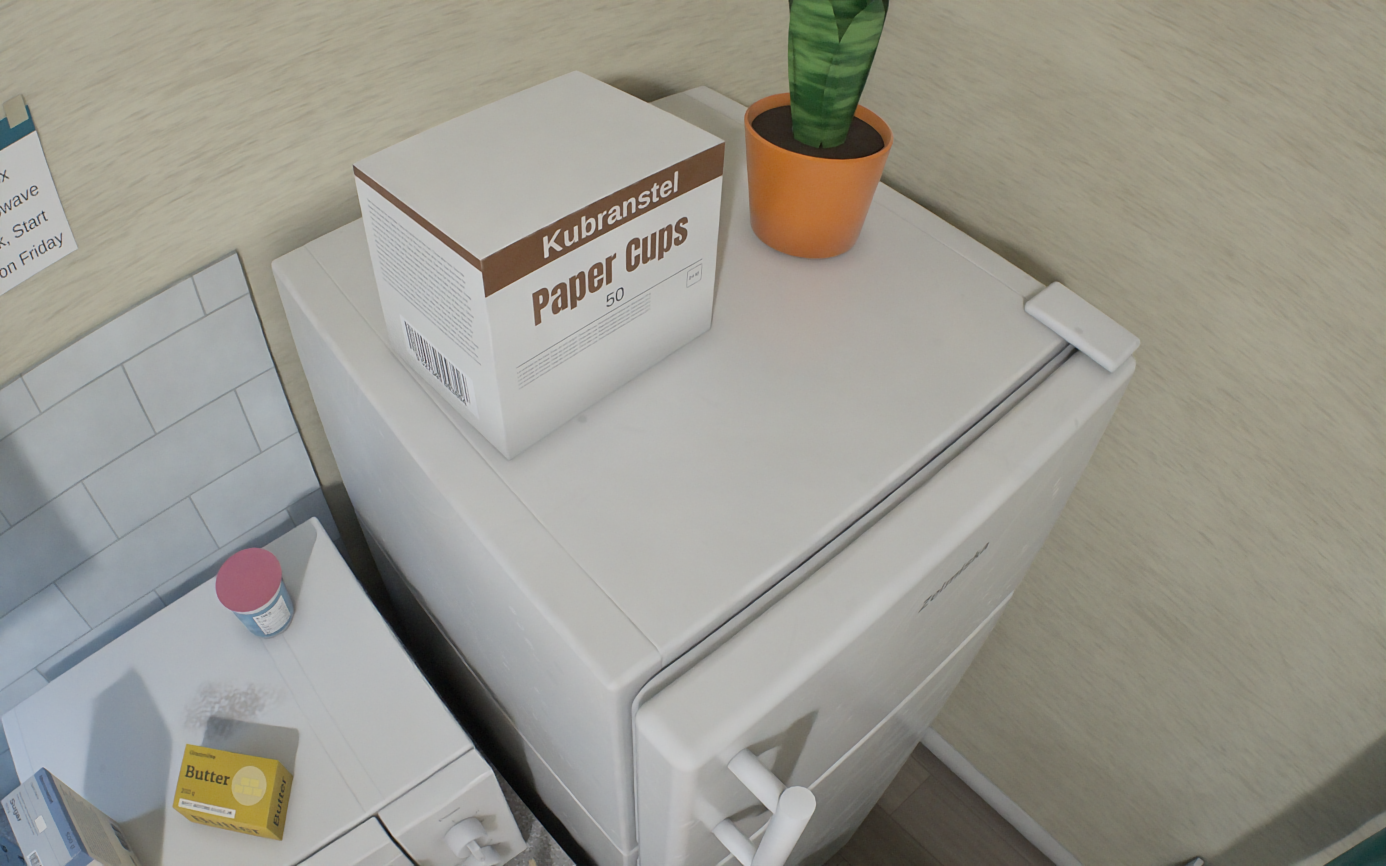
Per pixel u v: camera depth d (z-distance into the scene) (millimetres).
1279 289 852
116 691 725
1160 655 1267
